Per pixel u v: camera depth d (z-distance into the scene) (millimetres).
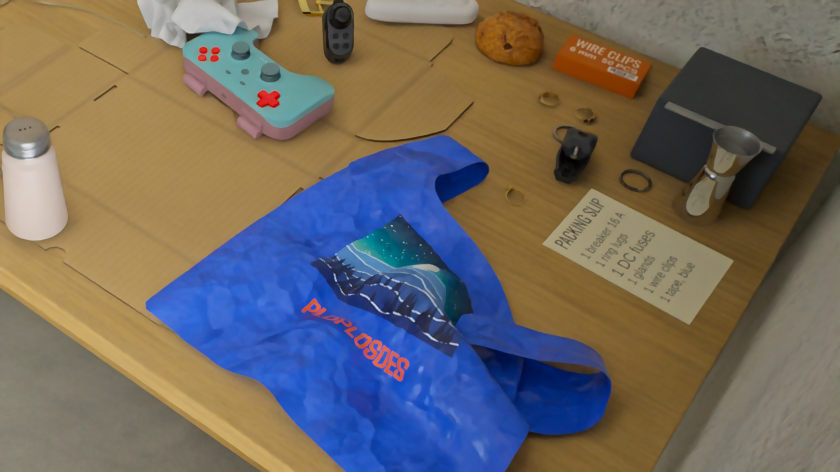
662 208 912
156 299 817
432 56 1052
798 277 819
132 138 955
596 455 738
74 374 1816
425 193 868
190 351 793
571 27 1097
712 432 724
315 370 761
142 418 1757
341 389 756
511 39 1034
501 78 1034
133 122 970
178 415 1763
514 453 709
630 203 916
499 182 930
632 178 938
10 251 859
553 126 985
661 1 1033
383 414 753
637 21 1062
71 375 1814
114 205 894
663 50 1063
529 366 787
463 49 1066
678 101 895
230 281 822
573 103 1010
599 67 1017
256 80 959
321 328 786
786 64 990
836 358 457
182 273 843
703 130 891
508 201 910
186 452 1714
